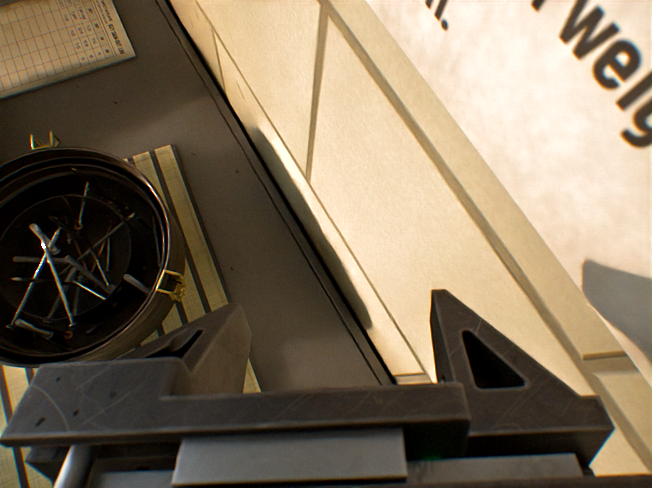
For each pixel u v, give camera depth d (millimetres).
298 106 334
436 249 241
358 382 471
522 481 67
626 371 153
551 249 155
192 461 77
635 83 102
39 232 409
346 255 414
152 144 537
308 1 236
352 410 78
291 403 81
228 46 438
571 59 114
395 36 177
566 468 75
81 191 500
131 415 82
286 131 396
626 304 136
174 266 437
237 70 452
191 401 83
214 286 485
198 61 581
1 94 535
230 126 555
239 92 492
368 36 200
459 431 79
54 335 452
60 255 476
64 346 434
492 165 162
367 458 74
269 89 381
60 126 533
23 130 527
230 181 531
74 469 81
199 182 527
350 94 244
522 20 121
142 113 549
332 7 216
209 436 80
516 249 177
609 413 173
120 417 82
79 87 553
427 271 265
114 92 555
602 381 168
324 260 512
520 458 77
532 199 151
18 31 566
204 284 484
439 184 206
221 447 78
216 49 493
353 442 77
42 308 458
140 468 91
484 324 120
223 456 77
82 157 452
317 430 78
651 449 161
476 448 102
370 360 479
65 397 87
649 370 140
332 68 249
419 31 162
